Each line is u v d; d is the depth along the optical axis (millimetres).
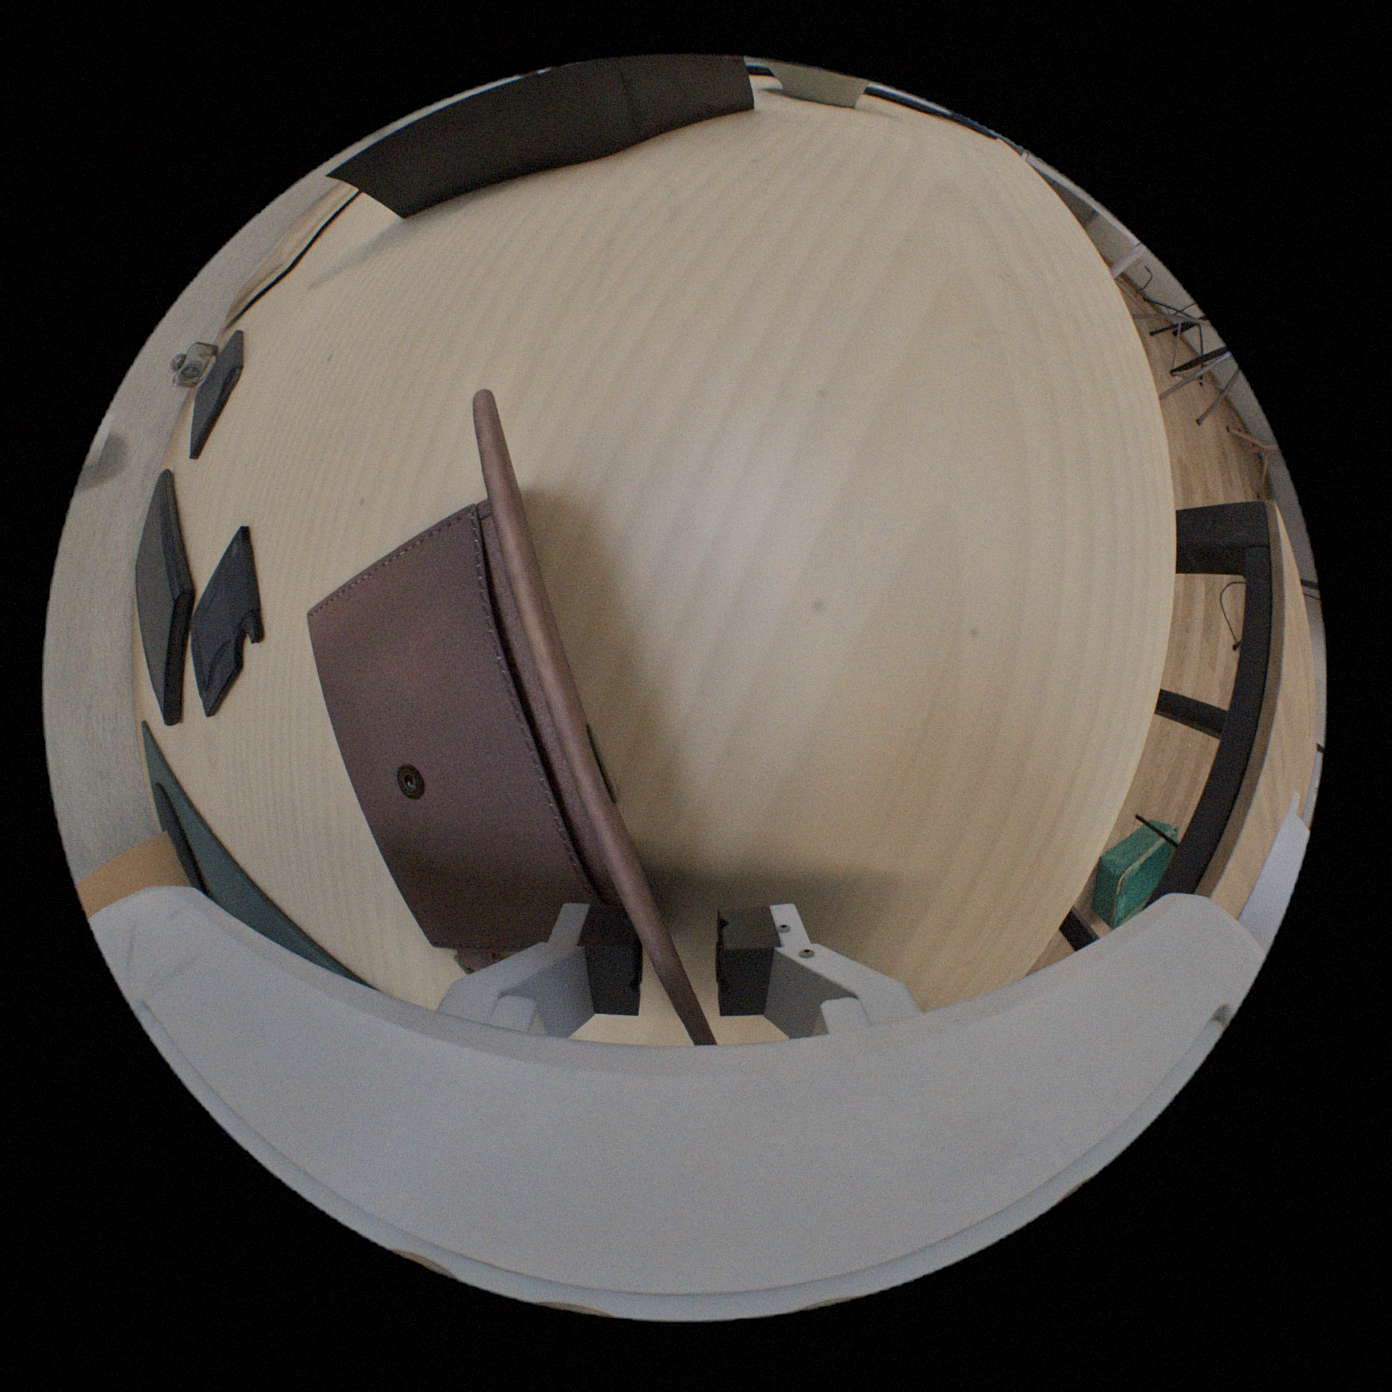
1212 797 92
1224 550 100
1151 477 78
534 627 52
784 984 69
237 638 127
